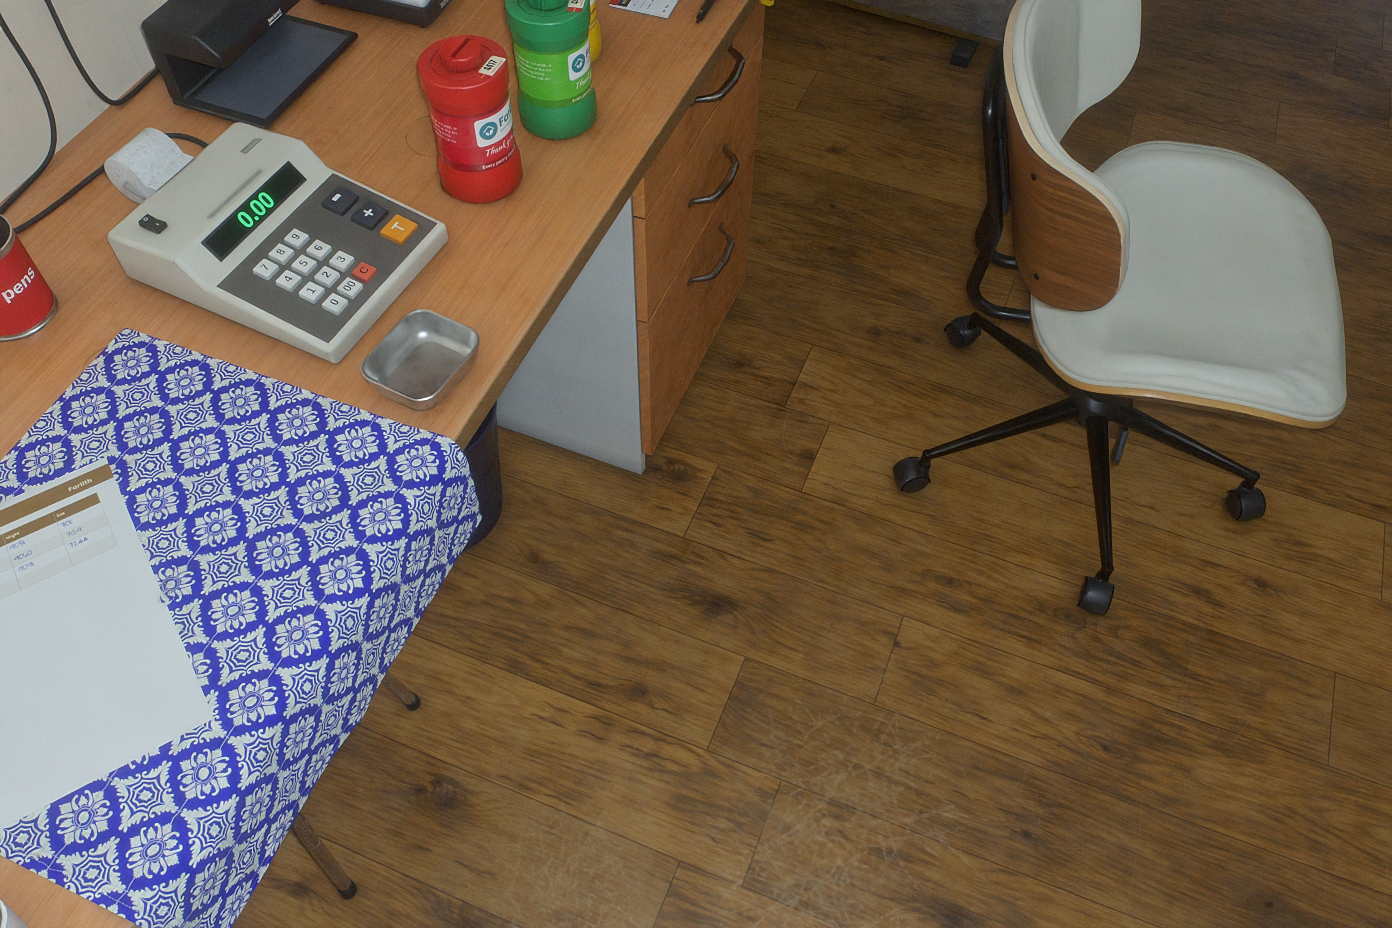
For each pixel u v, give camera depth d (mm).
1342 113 2600
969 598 1833
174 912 808
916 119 2555
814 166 2453
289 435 1035
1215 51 2733
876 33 2748
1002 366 2126
